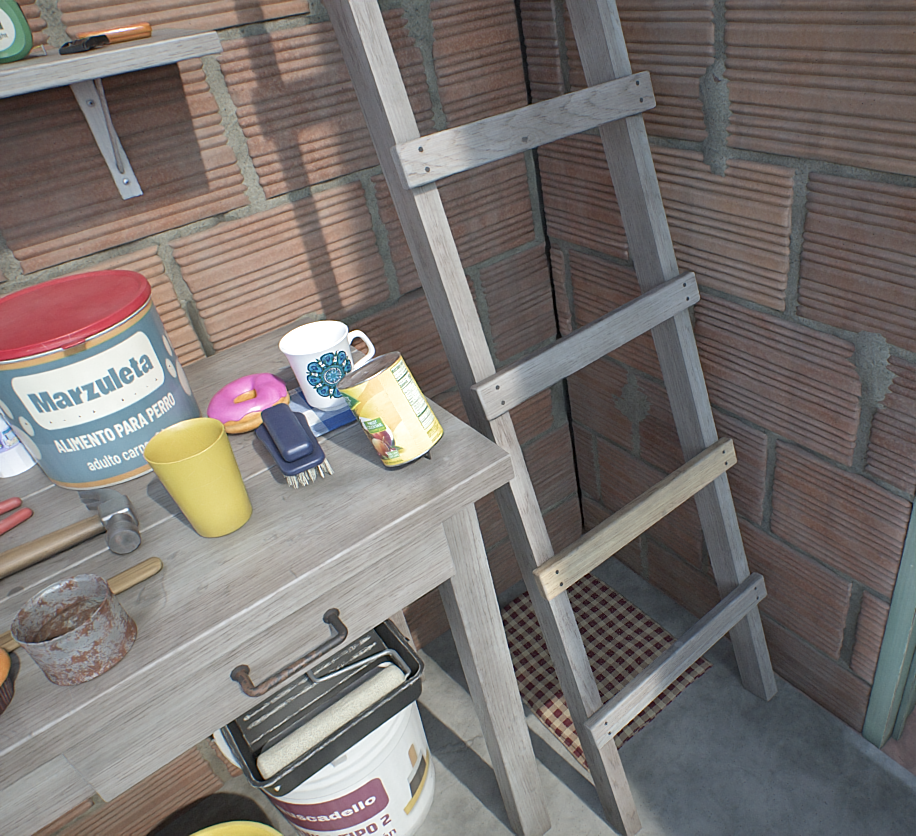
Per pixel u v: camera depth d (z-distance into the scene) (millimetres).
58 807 668
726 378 1219
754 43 908
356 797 1161
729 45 940
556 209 1371
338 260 1176
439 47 1146
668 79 1037
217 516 730
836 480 1133
